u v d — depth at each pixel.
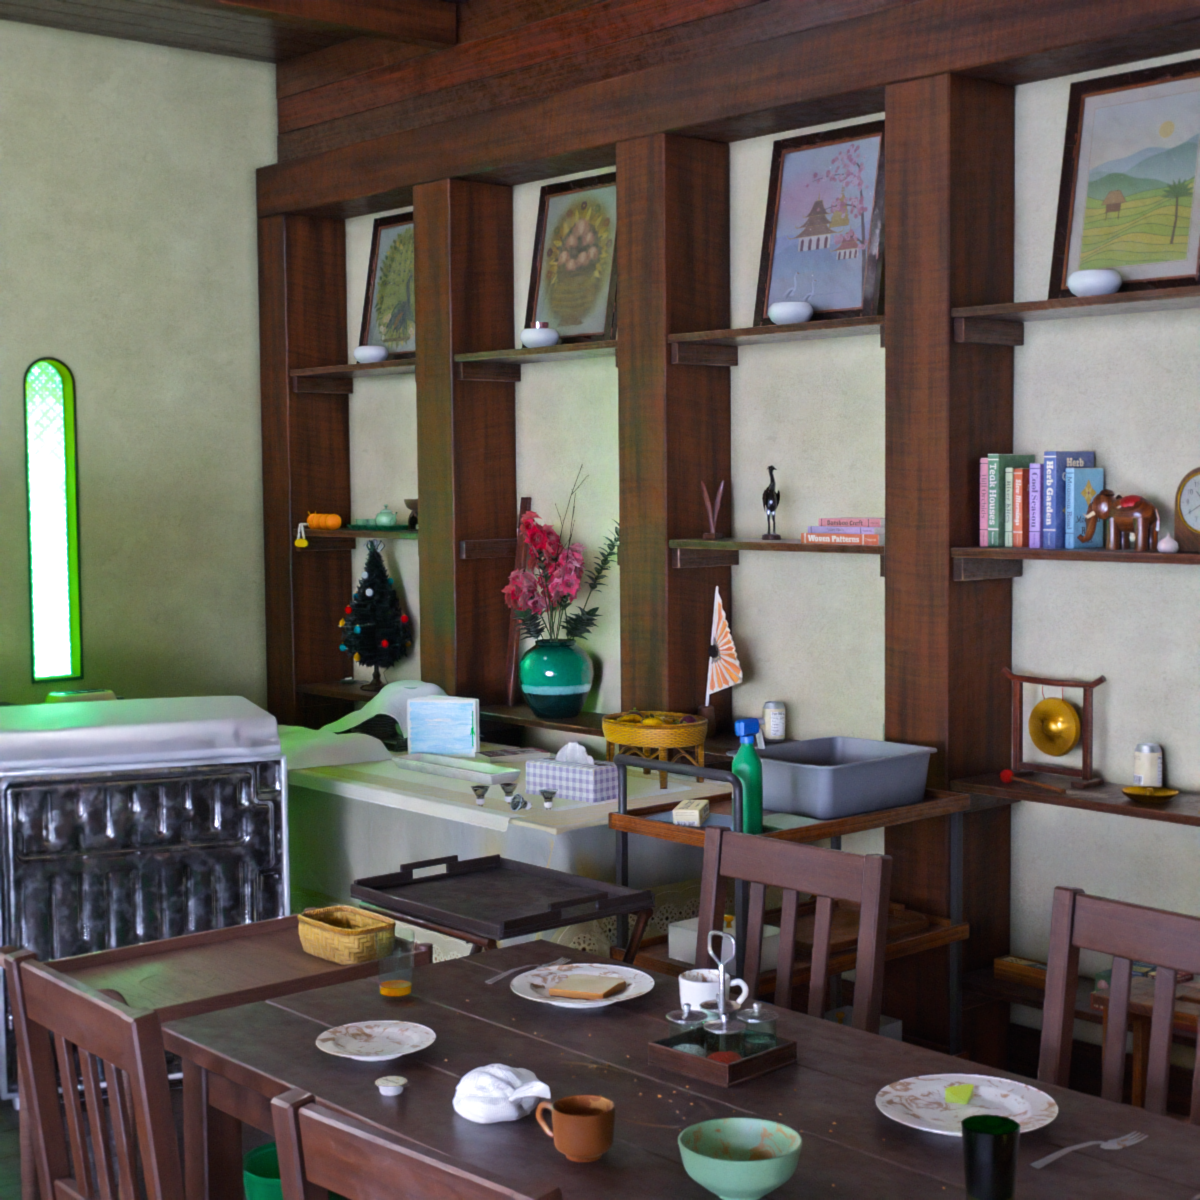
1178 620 4.510
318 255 7.043
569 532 6.217
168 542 6.902
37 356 6.532
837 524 5.033
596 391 6.077
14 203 6.451
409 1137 2.433
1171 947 2.808
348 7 5.942
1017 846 4.904
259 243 7.075
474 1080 2.499
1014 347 4.830
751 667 5.609
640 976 3.127
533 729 6.416
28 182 6.481
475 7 6.163
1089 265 4.544
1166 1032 2.810
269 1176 3.579
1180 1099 4.557
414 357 6.636
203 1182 2.917
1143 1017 4.159
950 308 4.646
